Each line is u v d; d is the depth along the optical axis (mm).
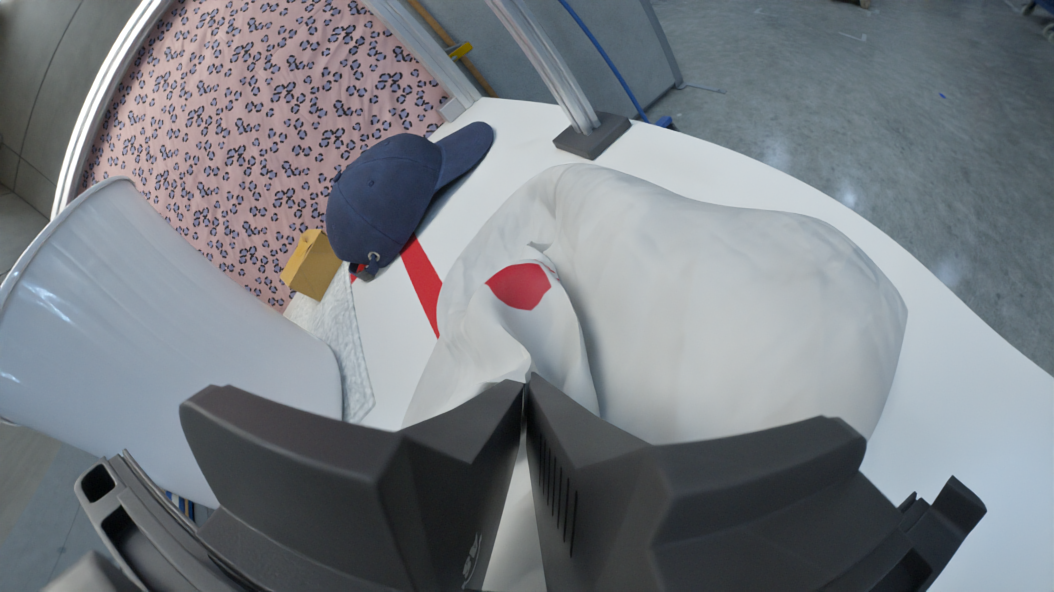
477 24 985
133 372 95
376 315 358
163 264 147
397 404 268
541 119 390
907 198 563
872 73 769
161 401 115
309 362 283
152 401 107
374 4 367
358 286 424
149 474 91
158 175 292
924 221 482
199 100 289
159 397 114
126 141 190
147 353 112
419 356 283
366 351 334
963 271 296
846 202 782
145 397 101
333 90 455
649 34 1316
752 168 196
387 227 366
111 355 76
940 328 63
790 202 168
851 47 917
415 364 280
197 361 159
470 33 998
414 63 503
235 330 210
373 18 408
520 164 355
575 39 1191
